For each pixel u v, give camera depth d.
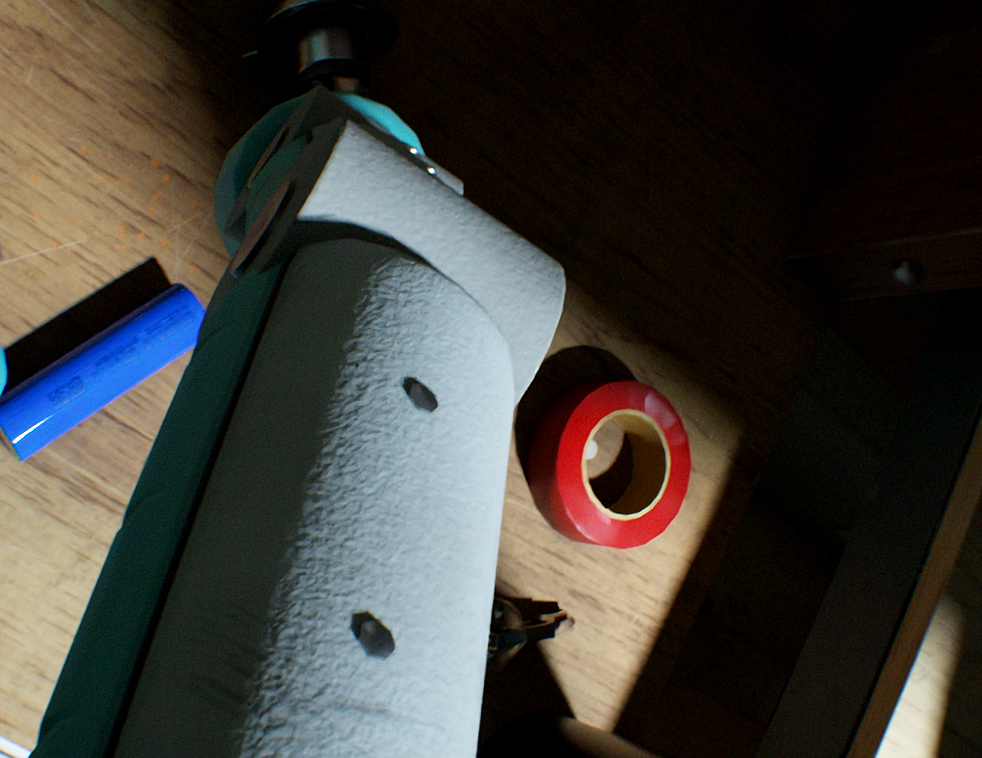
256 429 0.066
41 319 0.320
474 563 0.069
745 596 0.873
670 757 0.346
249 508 0.062
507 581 0.397
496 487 0.075
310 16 0.333
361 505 0.064
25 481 0.317
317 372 0.070
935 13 0.477
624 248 0.425
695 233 0.442
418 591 0.063
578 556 0.412
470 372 0.078
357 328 0.074
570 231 0.413
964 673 0.394
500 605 0.381
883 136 0.457
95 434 0.327
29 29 0.318
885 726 0.375
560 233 0.411
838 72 0.485
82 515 0.325
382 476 0.066
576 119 0.415
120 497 0.331
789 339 0.467
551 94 0.410
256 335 0.074
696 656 0.714
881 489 0.435
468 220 0.089
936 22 0.472
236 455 0.065
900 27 0.492
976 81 0.429
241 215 0.123
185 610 0.057
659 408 0.408
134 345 0.316
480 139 0.394
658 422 0.408
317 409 0.068
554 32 0.411
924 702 0.383
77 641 0.061
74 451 0.324
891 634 0.393
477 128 0.394
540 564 0.404
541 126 0.407
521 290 0.089
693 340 0.441
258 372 0.070
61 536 0.322
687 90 0.442
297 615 0.057
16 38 0.316
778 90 0.467
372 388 0.071
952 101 0.434
